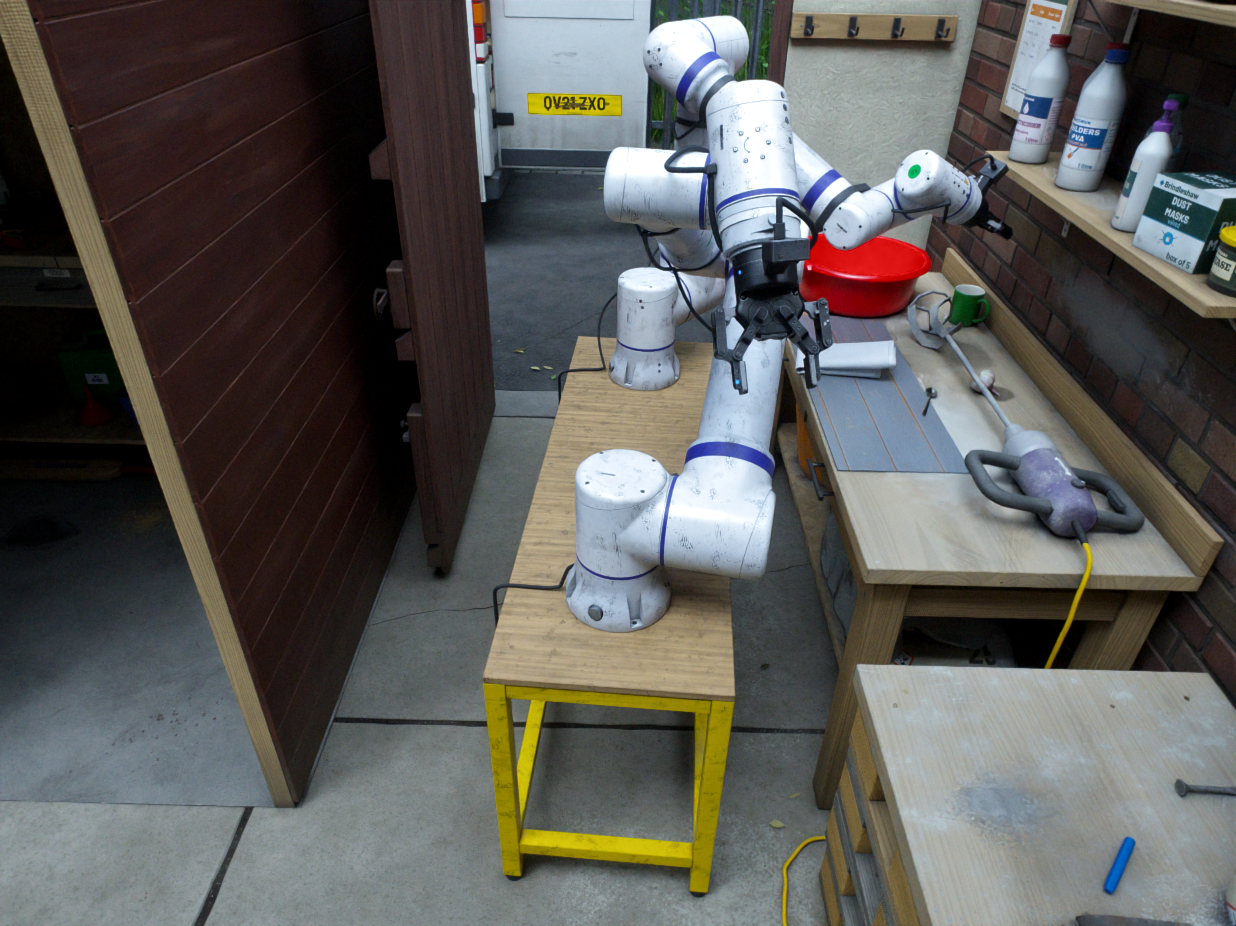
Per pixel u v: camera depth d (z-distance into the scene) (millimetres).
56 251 2391
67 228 2539
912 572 1454
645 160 1103
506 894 1719
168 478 1367
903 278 2232
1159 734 1326
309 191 1833
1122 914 1085
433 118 2134
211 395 1418
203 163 1376
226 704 2108
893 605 1538
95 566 2532
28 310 3041
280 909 1686
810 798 1918
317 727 1960
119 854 1777
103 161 1112
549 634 1481
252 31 1539
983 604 1547
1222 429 1447
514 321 4082
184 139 1313
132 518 2731
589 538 1418
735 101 962
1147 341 1659
